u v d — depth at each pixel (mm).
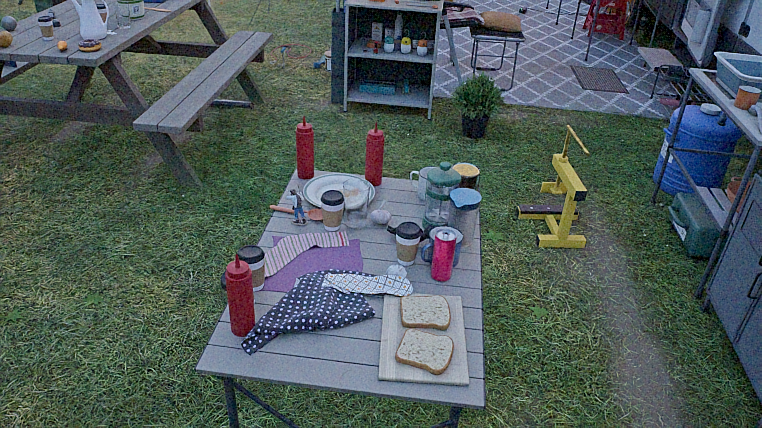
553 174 3561
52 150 3512
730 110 2468
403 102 4098
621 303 2594
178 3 3601
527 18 6622
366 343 1350
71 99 3165
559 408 2099
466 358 1312
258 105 4194
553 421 2041
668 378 2239
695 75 2851
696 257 2912
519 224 3069
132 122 3108
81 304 2418
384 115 4147
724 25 4087
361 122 4053
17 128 3717
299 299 1438
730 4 4023
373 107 4266
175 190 3154
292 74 4763
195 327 2313
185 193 3138
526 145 3872
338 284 1490
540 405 2104
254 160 3527
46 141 3605
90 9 2880
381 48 4071
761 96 2594
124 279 2565
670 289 2671
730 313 2314
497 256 2841
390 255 1632
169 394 2064
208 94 3194
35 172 3256
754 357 2107
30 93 4192
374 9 4165
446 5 4270
